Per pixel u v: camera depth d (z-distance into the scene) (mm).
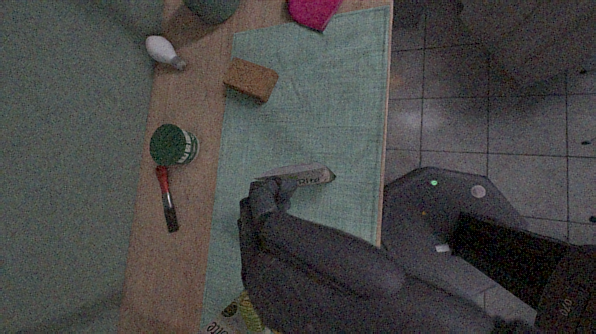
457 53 1062
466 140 1012
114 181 464
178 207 462
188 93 487
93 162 424
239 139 427
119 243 483
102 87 431
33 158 343
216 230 423
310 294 79
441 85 1071
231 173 425
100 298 451
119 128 467
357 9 376
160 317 447
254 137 416
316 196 364
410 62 1130
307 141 380
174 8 533
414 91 1109
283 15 425
